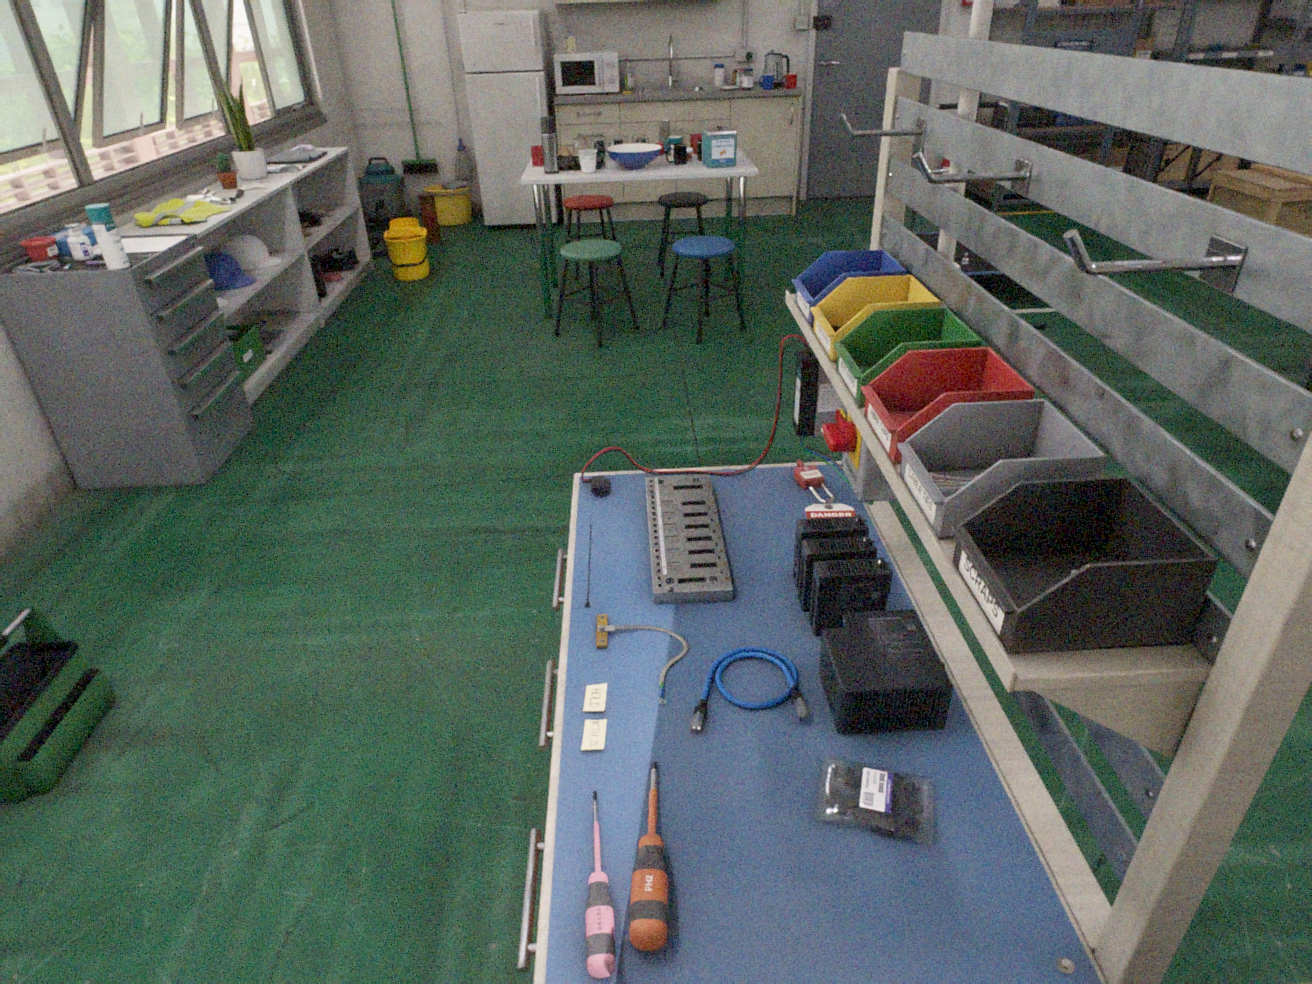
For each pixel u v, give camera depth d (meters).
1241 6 6.394
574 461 3.154
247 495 3.005
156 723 2.055
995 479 0.639
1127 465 0.619
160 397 2.904
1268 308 0.476
